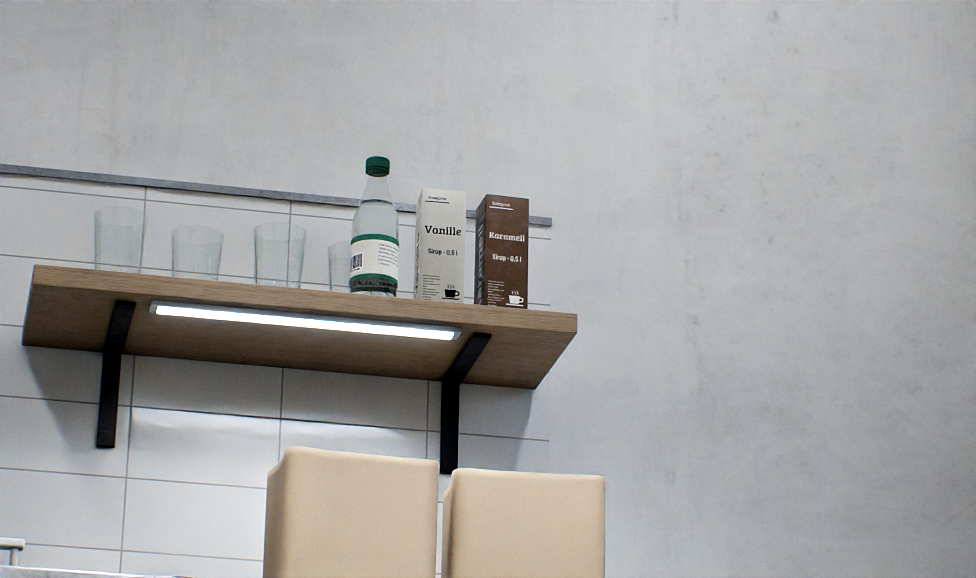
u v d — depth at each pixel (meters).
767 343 3.911
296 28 3.927
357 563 3.137
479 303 3.703
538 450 3.771
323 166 3.861
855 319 3.953
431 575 3.155
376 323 3.543
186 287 3.489
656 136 3.988
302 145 3.866
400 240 3.836
